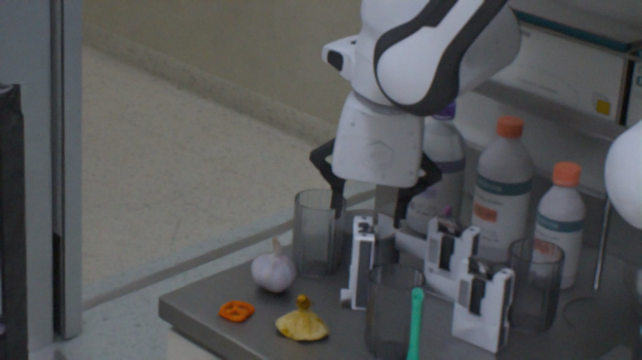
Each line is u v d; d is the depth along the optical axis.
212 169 4.474
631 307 1.918
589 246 2.071
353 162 1.795
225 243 4.039
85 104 4.931
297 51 4.578
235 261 3.946
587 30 1.929
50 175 3.393
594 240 2.065
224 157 4.555
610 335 1.854
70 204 3.436
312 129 4.603
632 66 1.893
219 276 1.980
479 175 2.003
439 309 1.907
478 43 1.598
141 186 4.360
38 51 3.263
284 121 4.691
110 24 5.265
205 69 4.929
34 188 3.374
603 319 1.889
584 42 1.922
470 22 1.520
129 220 4.158
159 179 4.406
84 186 4.355
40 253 3.445
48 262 3.469
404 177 1.793
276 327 1.862
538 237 1.950
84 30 5.386
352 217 2.053
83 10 5.368
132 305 3.728
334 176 1.835
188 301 1.918
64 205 3.428
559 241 1.930
